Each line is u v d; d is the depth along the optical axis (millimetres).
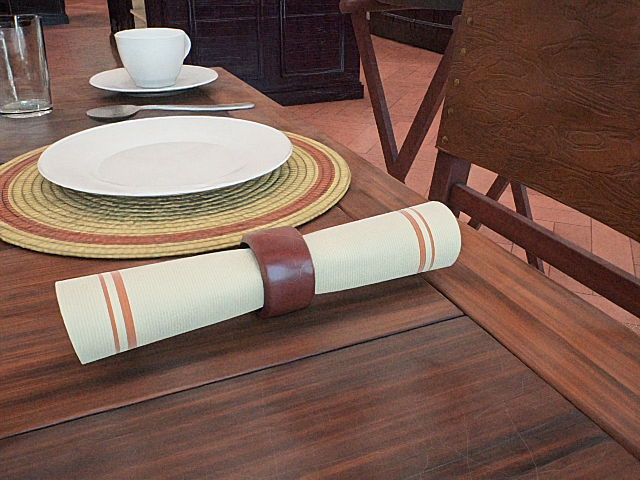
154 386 272
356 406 261
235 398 265
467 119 816
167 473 228
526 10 723
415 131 1326
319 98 3817
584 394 268
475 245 397
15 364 285
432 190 897
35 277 358
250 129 561
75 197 456
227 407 260
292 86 3736
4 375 278
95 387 271
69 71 4700
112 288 272
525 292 345
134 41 731
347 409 259
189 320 285
